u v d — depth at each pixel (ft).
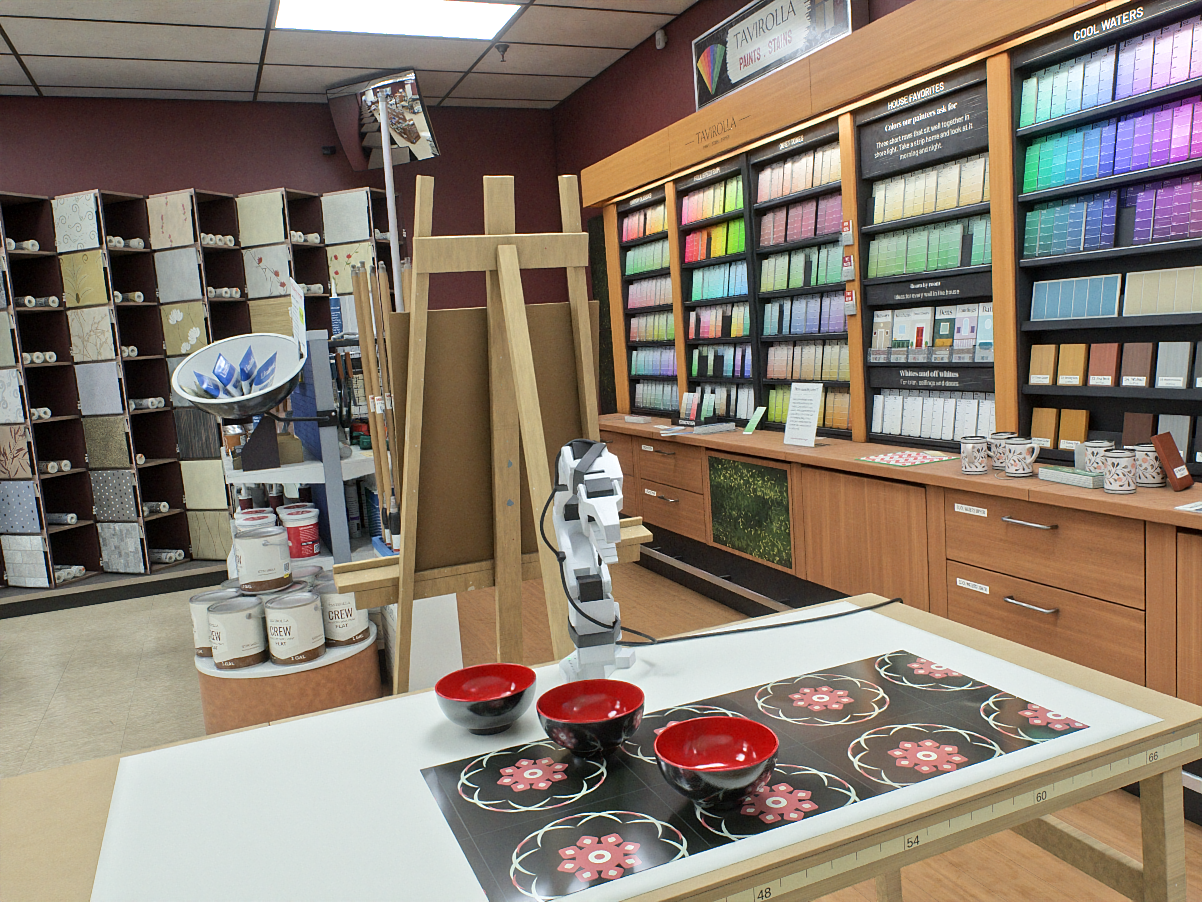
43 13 14.421
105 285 17.083
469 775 3.133
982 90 9.935
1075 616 8.278
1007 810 2.833
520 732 3.453
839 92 11.255
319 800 3.038
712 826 2.701
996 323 9.996
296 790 3.120
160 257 17.837
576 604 3.763
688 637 4.337
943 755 3.028
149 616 16.181
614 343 19.326
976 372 10.474
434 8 15.513
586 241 5.665
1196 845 7.250
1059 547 8.353
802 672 3.838
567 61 19.026
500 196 5.434
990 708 3.355
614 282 18.975
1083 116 8.820
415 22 16.115
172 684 12.643
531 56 18.513
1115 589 7.869
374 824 2.858
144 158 19.531
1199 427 8.232
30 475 16.762
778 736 3.256
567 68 19.523
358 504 12.679
